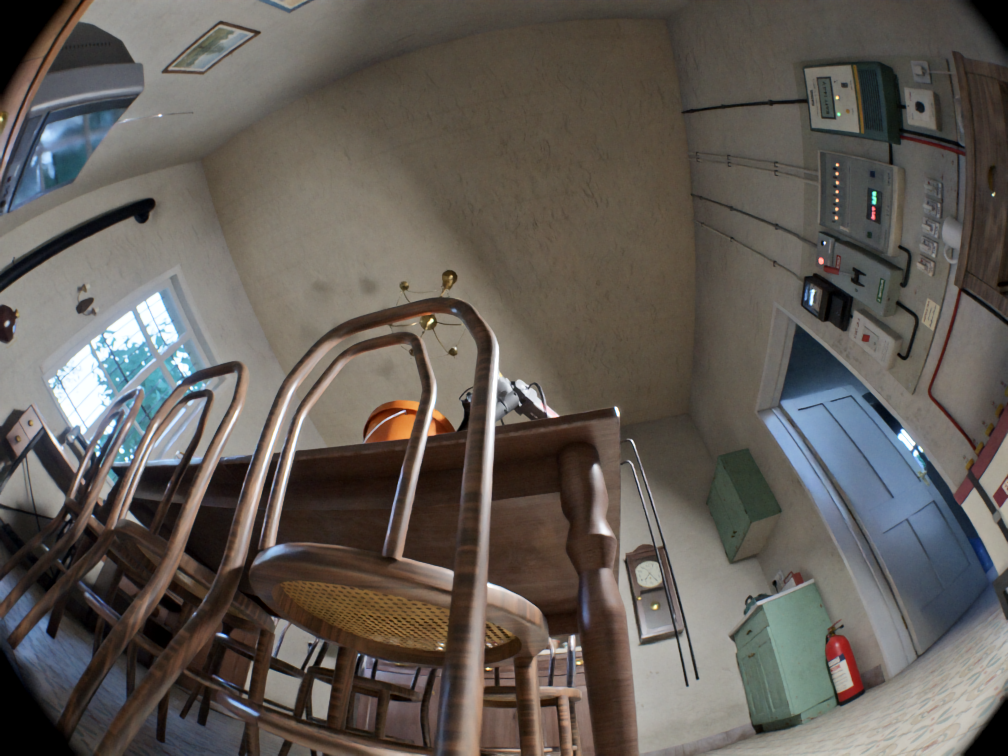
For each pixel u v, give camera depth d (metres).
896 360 0.957
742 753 0.823
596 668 0.307
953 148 0.379
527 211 2.862
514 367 3.676
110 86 0.276
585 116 2.422
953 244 0.452
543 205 2.835
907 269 0.801
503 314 3.368
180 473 0.447
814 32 0.730
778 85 1.177
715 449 3.293
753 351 2.326
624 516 3.127
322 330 3.416
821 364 4.082
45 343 0.879
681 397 3.906
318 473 0.646
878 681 0.688
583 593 0.395
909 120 0.504
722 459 2.575
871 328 1.046
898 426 4.006
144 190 1.686
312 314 3.316
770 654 1.326
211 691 0.713
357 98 2.262
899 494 1.366
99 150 0.815
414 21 1.528
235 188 2.545
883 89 0.525
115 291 1.527
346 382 3.761
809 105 0.951
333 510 0.587
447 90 2.291
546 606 0.982
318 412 3.993
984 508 0.350
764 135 1.498
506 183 2.733
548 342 3.528
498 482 0.586
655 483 3.347
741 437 2.687
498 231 2.953
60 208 0.852
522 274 3.162
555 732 1.383
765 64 1.180
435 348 3.551
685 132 2.439
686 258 3.056
